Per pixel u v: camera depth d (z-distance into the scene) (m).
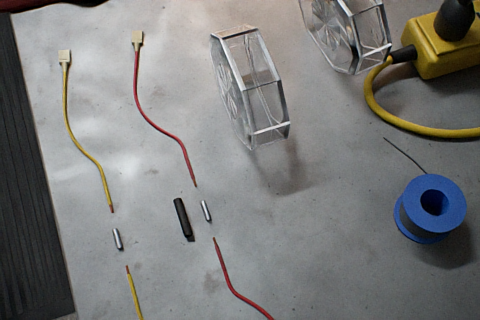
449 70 0.525
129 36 0.551
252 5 0.568
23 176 1.457
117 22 0.558
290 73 0.534
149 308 0.440
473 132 0.501
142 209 0.475
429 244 0.464
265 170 0.491
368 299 0.445
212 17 0.561
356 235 0.467
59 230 0.467
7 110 1.540
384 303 0.443
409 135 0.507
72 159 0.494
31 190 1.443
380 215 0.474
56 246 1.381
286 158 0.496
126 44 0.547
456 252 0.461
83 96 0.521
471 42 0.507
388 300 0.444
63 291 1.333
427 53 0.508
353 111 0.517
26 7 0.561
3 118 1.529
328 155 0.498
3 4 0.557
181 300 0.443
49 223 1.406
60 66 0.535
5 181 1.451
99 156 0.495
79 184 0.484
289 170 0.491
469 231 0.469
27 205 1.426
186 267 0.454
